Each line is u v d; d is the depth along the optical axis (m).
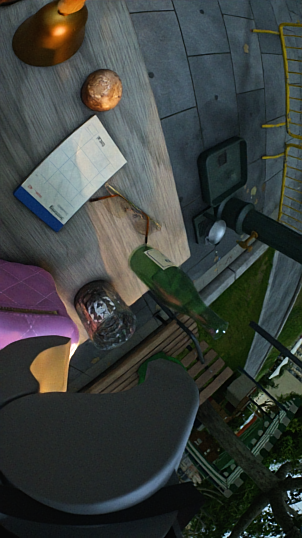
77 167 0.237
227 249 2.142
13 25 0.092
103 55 0.182
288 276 4.651
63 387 0.114
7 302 0.180
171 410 0.067
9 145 0.182
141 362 1.272
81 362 1.632
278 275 3.966
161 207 0.366
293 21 0.970
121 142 0.263
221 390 6.615
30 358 0.075
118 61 0.196
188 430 0.059
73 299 0.347
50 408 0.052
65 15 0.089
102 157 0.249
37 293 0.223
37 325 0.184
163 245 0.417
